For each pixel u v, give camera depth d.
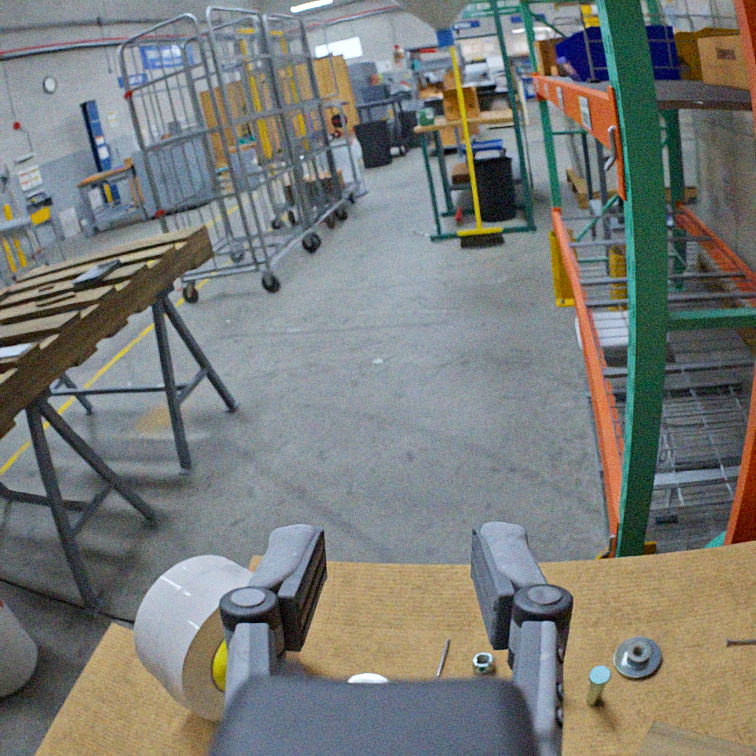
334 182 4.533
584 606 0.471
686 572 0.460
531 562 0.115
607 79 1.038
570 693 0.396
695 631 0.408
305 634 0.108
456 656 0.462
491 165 3.591
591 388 1.210
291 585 0.108
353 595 0.545
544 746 0.061
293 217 4.997
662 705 0.355
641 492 0.714
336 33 16.801
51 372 1.217
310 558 0.122
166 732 0.417
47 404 1.280
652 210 0.535
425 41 16.394
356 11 16.270
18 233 5.699
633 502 0.725
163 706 0.446
